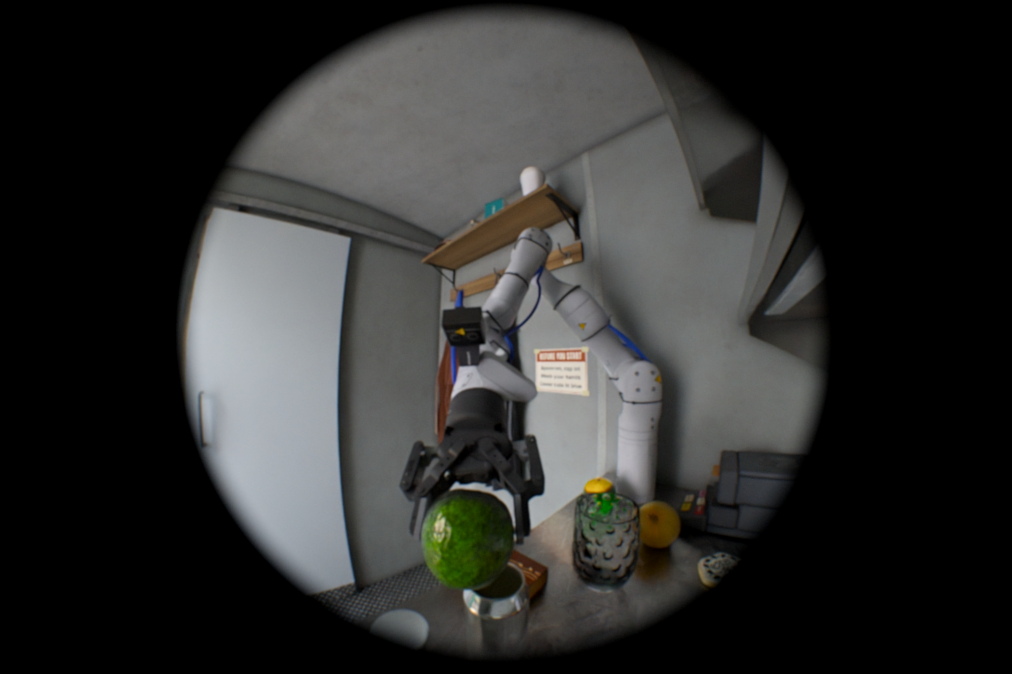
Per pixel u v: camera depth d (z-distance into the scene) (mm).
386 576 1061
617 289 725
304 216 951
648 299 657
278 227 881
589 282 795
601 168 780
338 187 1037
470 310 256
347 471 1039
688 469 537
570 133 760
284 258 901
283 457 834
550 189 710
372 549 1046
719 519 333
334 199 1083
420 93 627
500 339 458
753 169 393
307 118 640
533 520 866
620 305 715
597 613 231
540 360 914
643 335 661
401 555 1144
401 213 1281
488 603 173
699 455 524
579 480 755
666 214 626
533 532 422
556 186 919
